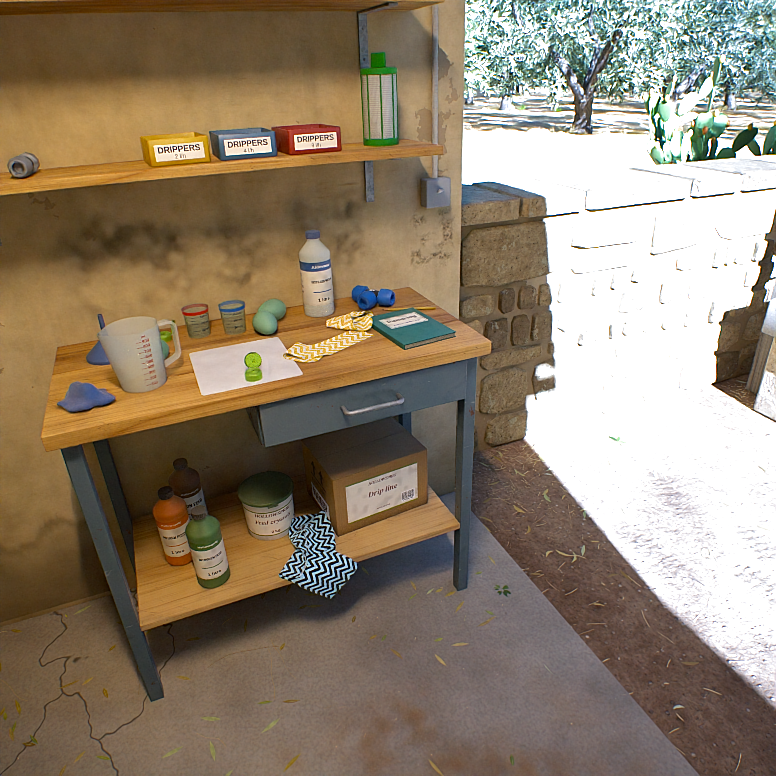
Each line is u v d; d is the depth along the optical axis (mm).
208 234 1546
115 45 1294
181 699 1557
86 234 1430
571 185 2318
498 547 2033
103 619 1799
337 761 1404
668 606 1788
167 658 1671
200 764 1403
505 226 2128
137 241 1484
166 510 1532
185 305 1599
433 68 1578
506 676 1594
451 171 1744
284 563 1611
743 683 1549
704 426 2674
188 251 1543
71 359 1435
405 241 1780
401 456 1697
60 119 1311
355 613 1800
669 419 2741
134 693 1574
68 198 1383
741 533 2054
